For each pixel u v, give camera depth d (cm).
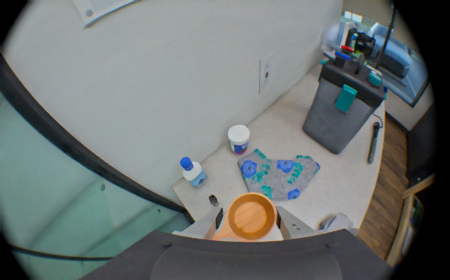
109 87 20.3
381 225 59.7
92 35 13.3
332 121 36.8
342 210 30.6
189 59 27.4
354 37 39.5
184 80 30.0
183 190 48.5
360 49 51.8
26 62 7.4
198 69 30.4
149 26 18.3
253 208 15.3
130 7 14.1
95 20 12.1
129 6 13.9
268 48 40.3
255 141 54.8
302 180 39.4
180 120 36.3
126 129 27.5
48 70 11.1
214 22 24.7
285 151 49.2
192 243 6.9
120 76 20.6
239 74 39.7
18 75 7.1
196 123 40.8
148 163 37.4
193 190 47.8
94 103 19.8
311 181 40.0
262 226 13.8
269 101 62.8
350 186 33.9
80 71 15.2
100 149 25.3
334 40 90.2
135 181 37.7
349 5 83.1
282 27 37.6
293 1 31.7
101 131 23.6
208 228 10.6
